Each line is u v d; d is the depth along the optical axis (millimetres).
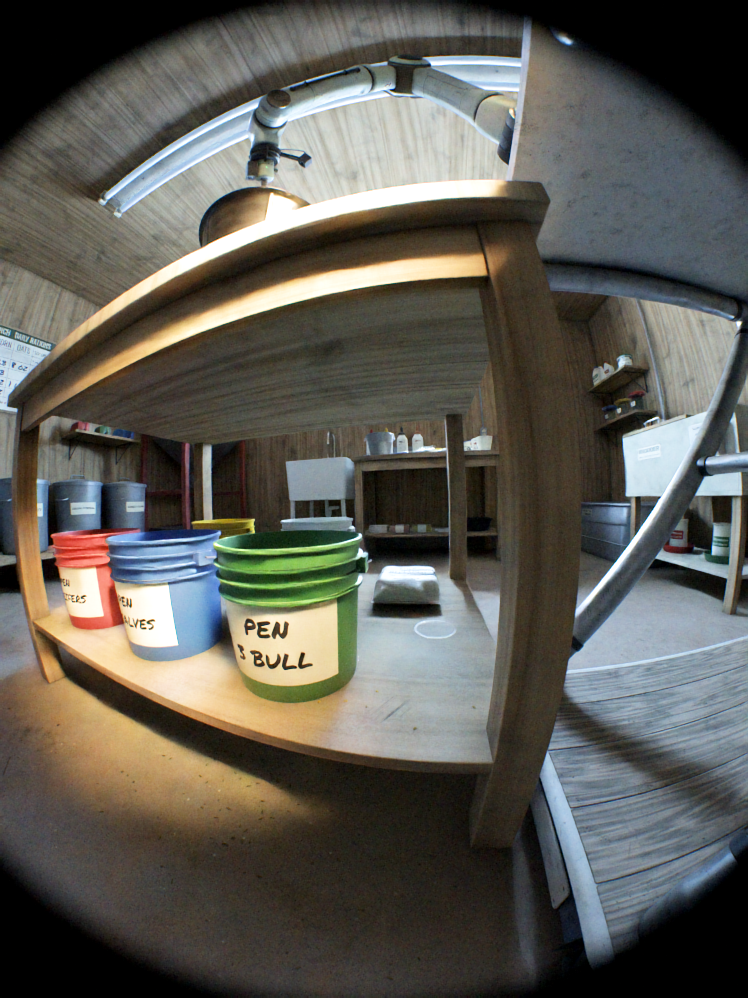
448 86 223
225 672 421
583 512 2082
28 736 277
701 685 274
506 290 216
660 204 179
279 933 117
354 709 345
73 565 477
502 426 259
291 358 539
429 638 552
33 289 1047
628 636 714
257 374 597
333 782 374
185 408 751
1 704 312
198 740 437
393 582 765
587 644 732
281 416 932
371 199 210
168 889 137
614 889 74
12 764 196
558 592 216
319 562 360
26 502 479
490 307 241
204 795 311
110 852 154
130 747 370
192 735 448
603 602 379
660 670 357
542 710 219
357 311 397
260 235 238
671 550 1108
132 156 608
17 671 451
